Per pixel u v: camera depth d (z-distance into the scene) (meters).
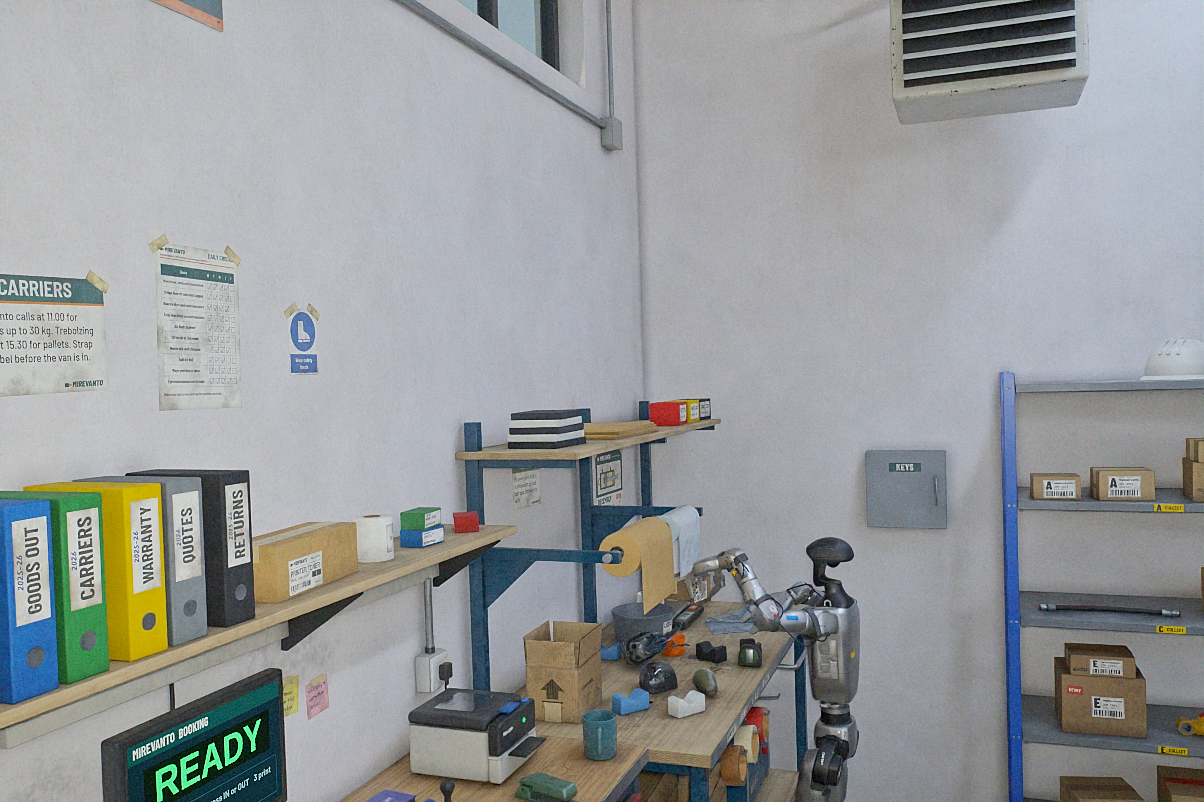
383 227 2.414
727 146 4.147
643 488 4.170
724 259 4.168
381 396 2.390
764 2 4.073
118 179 1.663
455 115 2.766
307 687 2.102
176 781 1.641
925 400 3.909
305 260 2.127
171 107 1.777
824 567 3.065
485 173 2.931
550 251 3.374
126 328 1.672
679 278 4.239
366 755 2.300
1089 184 3.681
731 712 2.791
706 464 4.226
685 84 4.200
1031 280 3.761
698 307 4.214
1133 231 3.636
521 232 3.158
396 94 2.481
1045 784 3.804
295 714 2.064
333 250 2.222
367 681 2.310
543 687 2.762
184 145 1.805
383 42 2.431
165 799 1.618
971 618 3.877
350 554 1.978
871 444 3.986
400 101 2.498
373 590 2.306
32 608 1.249
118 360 1.655
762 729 2.927
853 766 4.055
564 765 2.350
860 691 4.035
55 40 1.553
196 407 1.818
